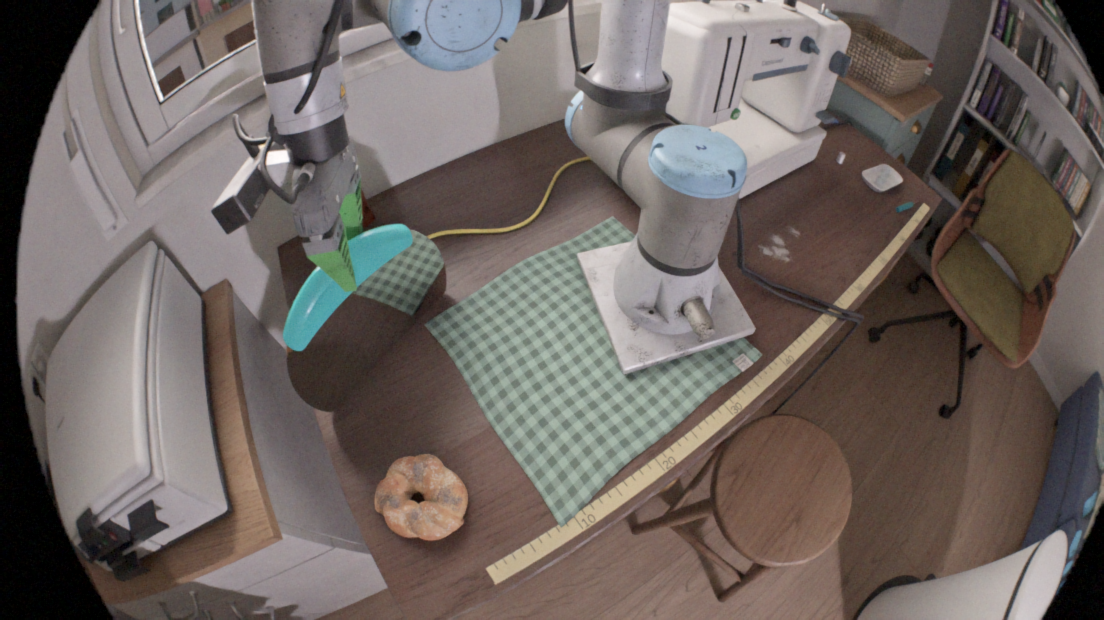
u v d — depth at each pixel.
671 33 0.427
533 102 0.713
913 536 0.911
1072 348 0.939
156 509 0.238
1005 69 0.865
